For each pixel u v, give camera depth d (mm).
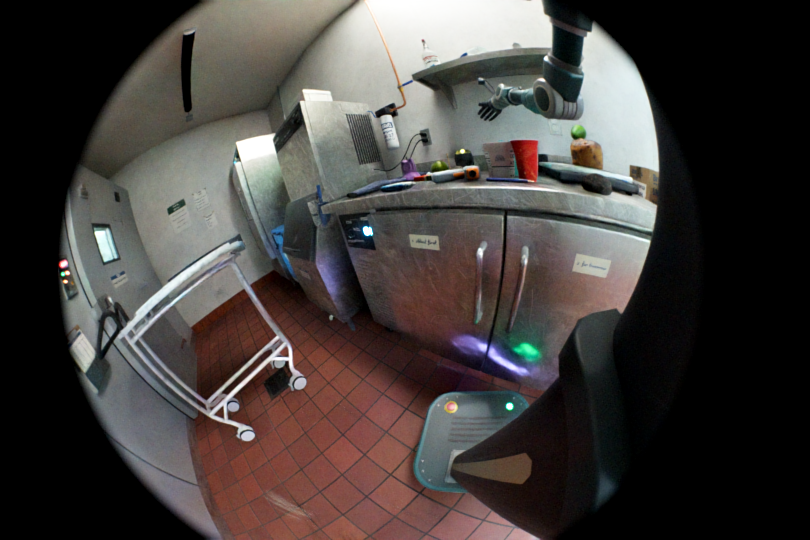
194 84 464
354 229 814
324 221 931
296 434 657
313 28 582
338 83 1023
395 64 718
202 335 1630
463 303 554
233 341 1448
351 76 927
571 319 310
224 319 1883
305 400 859
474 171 431
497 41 307
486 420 425
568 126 400
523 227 326
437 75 579
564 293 308
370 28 547
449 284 556
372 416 736
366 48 698
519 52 228
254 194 1615
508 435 69
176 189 1219
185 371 858
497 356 557
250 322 1706
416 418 683
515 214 335
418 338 842
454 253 488
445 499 291
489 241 401
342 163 982
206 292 1796
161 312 384
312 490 370
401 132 1038
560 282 308
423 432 460
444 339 714
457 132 828
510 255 379
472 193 362
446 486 261
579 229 232
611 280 199
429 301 657
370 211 639
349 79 954
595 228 202
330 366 1072
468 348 643
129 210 635
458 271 509
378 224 625
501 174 406
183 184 1283
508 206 371
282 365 1103
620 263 171
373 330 1290
